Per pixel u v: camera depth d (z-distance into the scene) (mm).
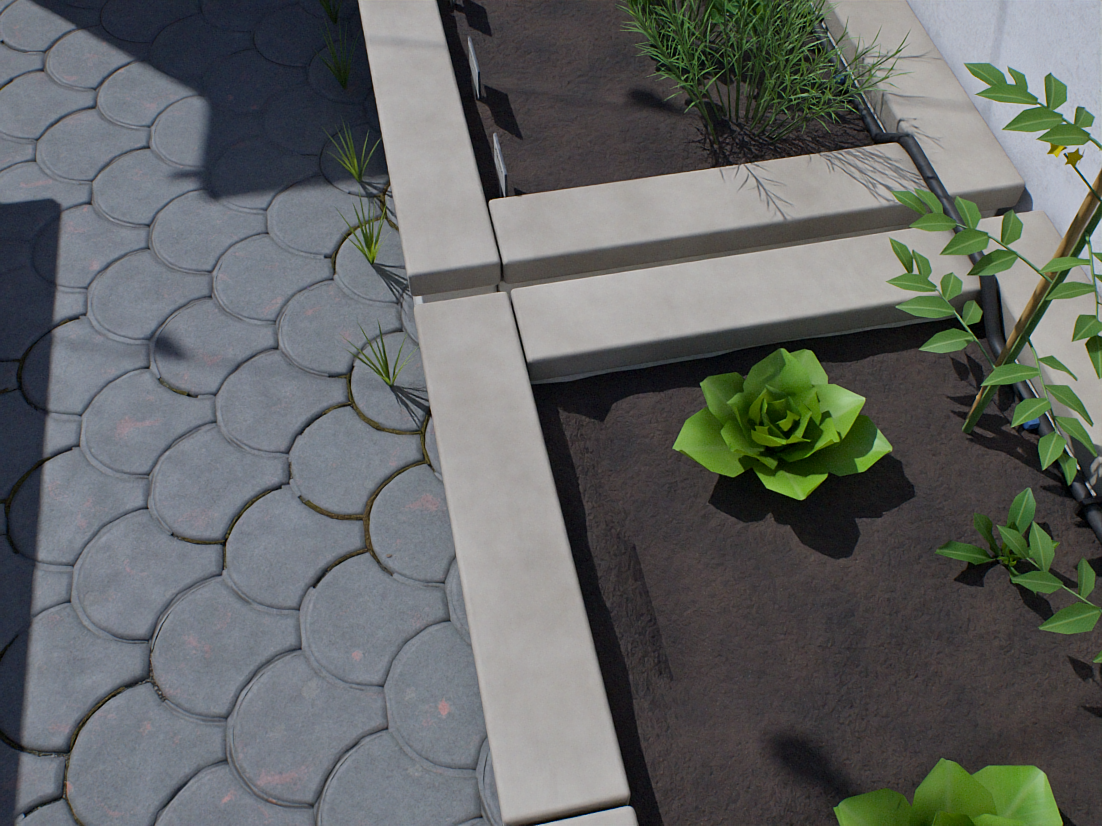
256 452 1652
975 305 1101
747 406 1090
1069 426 927
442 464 1053
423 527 1578
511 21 1538
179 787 1365
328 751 1389
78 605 1504
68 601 1508
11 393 1709
